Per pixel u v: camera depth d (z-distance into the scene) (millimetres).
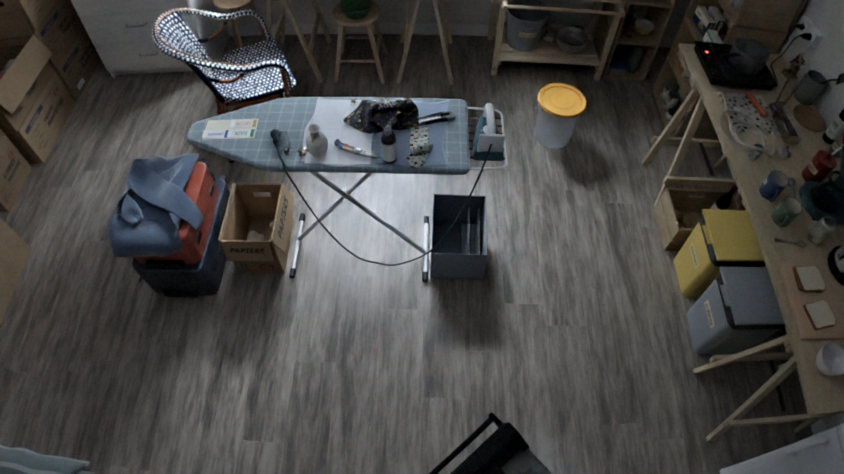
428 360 2336
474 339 2391
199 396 2229
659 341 2376
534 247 2663
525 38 3203
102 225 2732
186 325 2416
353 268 2594
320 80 3323
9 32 2741
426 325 2429
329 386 2267
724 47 2269
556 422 2179
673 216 2546
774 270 1672
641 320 2437
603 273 2579
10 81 2601
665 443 2115
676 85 3201
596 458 2090
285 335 2397
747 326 1996
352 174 2922
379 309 2473
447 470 2074
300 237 2634
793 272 1650
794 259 1696
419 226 2731
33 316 2420
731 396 2218
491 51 3528
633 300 2496
